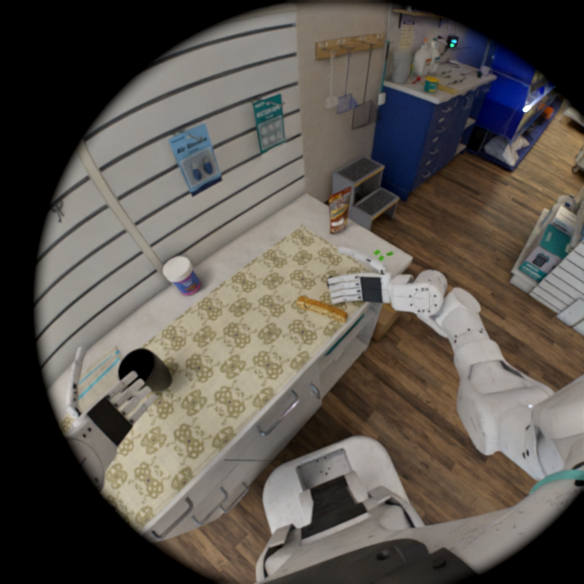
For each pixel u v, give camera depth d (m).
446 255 2.081
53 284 0.492
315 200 0.986
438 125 1.907
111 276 0.599
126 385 0.461
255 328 0.699
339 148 1.941
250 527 1.133
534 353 1.664
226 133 0.624
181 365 0.638
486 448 0.351
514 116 2.385
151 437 0.546
